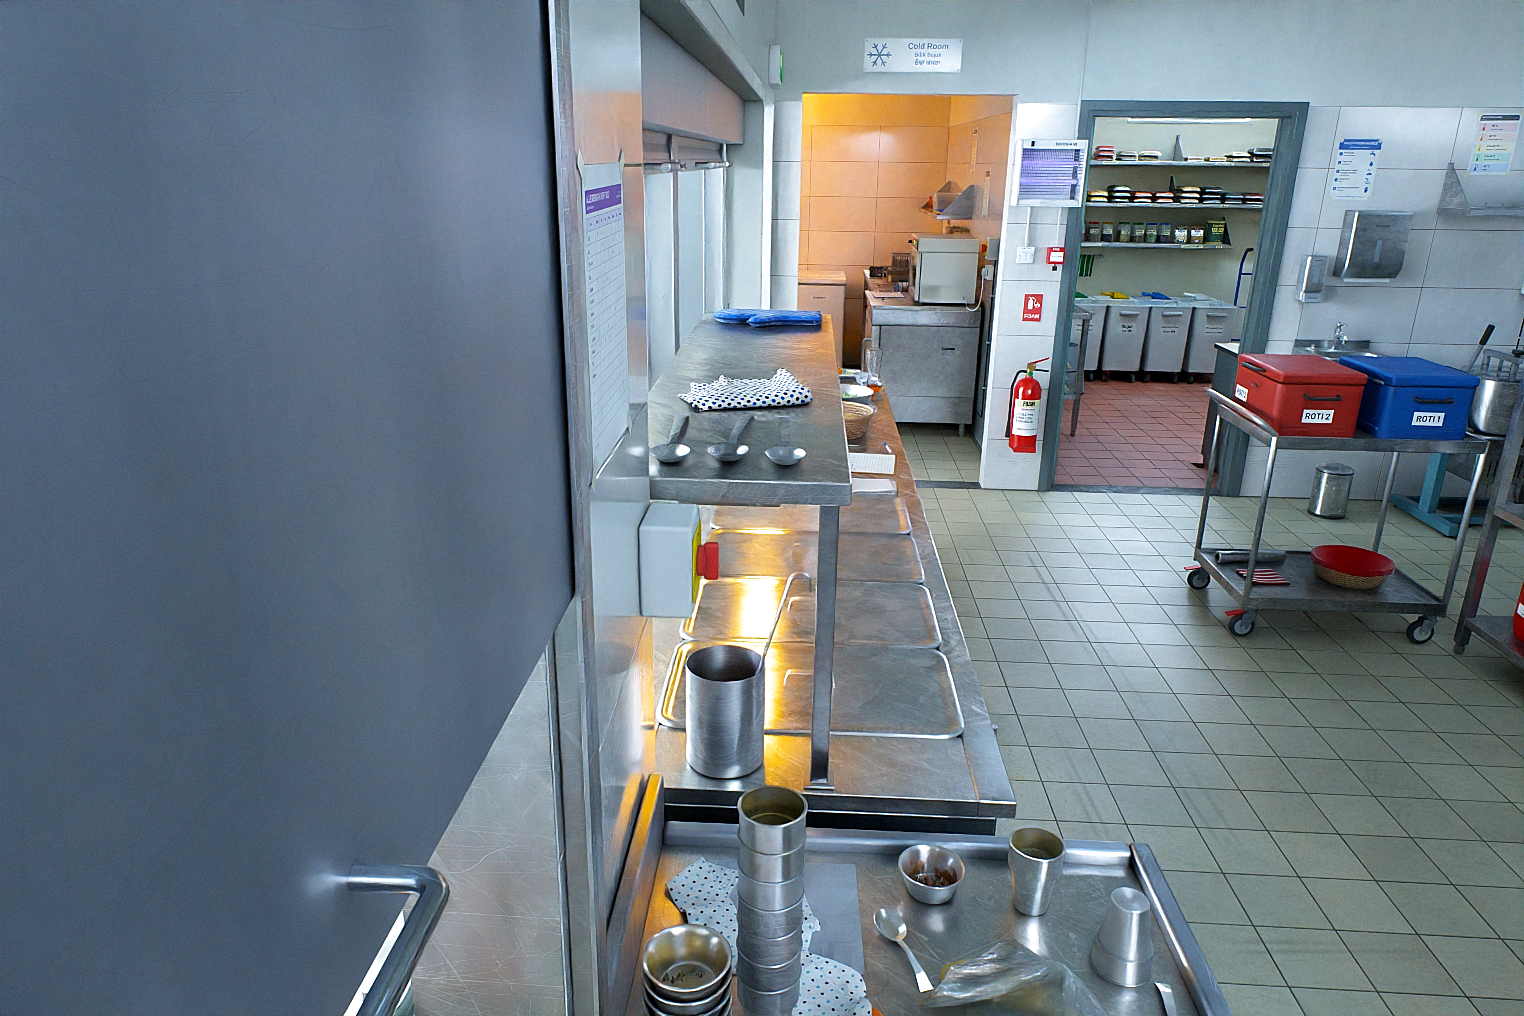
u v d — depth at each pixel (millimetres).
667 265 2928
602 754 1126
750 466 1474
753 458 1514
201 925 328
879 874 1414
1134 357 8878
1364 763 3294
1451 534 5299
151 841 301
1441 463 5399
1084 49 5197
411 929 403
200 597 321
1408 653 4045
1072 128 5336
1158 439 7137
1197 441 7100
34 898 255
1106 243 8921
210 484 325
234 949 348
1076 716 3544
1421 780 3209
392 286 462
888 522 2721
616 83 1089
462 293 555
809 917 1298
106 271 274
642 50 1748
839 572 2385
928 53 5254
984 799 1550
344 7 407
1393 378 3839
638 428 1301
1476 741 3433
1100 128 8886
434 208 510
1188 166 8948
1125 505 5745
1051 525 5410
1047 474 5927
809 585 1537
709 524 2697
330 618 410
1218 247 8882
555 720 898
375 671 456
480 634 604
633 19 1179
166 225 299
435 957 968
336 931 425
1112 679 3803
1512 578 4802
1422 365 4026
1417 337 5584
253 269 346
